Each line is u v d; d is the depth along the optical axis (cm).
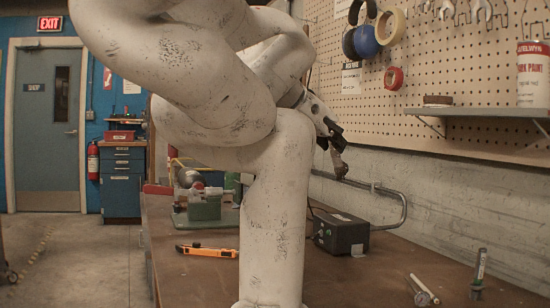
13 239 332.0
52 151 446.1
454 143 84.4
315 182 157.9
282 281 53.8
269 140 51.7
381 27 100.4
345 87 130.3
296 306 55.8
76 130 454.4
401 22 92.1
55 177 449.9
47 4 418.2
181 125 46.2
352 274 78.1
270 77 63.4
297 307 56.1
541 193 64.7
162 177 298.7
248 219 54.0
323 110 78.7
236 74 39.4
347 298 66.6
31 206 440.5
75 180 459.5
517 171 70.4
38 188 442.6
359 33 105.7
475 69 77.6
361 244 90.6
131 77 34.1
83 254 319.0
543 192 64.2
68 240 351.9
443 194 91.0
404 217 101.4
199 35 36.1
